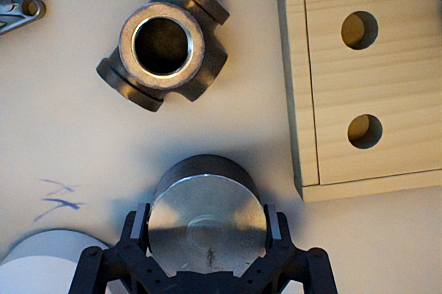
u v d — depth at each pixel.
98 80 0.300
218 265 0.282
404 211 0.331
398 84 0.276
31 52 0.294
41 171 0.314
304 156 0.284
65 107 0.303
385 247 0.337
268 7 0.292
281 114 0.310
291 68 0.272
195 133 0.311
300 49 0.268
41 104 0.302
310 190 0.290
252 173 0.319
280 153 0.317
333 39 0.268
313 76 0.272
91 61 0.297
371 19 0.272
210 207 0.272
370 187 0.291
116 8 0.289
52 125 0.306
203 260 0.281
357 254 0.338
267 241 0.279
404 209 0.330
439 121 0.282
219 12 0.256
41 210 0.320
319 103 0.277
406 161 0.288
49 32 0.291
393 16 0.266
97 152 0.312
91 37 0.293
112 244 0.329
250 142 0.314
